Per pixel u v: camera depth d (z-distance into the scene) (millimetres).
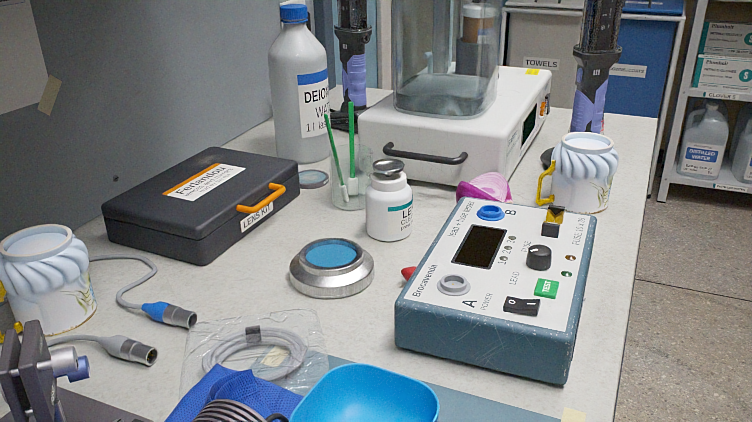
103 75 839
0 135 720
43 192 785
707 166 2741
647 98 2760
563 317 557
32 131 756
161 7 914
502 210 740
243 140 1124
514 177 962
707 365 1914
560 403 546
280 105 984
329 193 925
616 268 733
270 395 538
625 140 1089
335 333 637
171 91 962
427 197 907
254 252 781
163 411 547
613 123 1165
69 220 828
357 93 1112
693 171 2775
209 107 1052
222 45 1055
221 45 1053
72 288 638
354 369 523
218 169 876
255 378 543
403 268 703
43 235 657
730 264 2407
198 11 987
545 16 2780
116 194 896
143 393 567
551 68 2862
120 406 553
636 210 860
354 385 528
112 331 647
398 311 586
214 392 515
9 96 720
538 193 863
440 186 939
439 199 901
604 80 919
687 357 1948
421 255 767
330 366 593
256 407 529
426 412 502
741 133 2748
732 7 2857
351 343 623
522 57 2897
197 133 1035
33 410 441
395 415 517
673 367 1909
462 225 709
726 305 2179
